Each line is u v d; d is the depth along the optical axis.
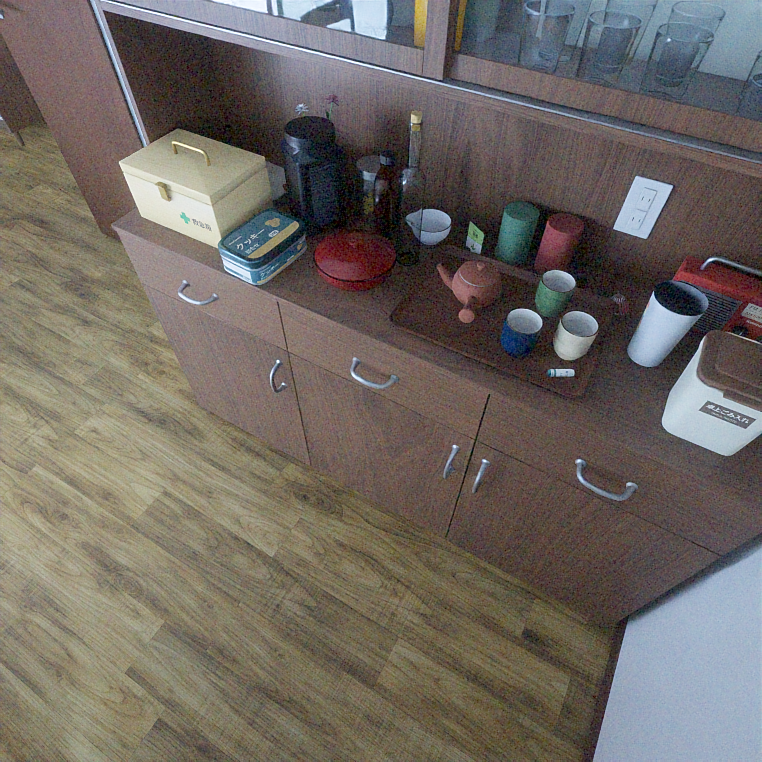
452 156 1.137
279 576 1.545
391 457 1.346
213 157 1.158
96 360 2.068
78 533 1.621
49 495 1.700
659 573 1.081
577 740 1.301
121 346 2.116
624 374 0.959
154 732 1.300
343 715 1.328
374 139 1.210
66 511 1.666
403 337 1.011
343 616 1.477
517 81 0.729
